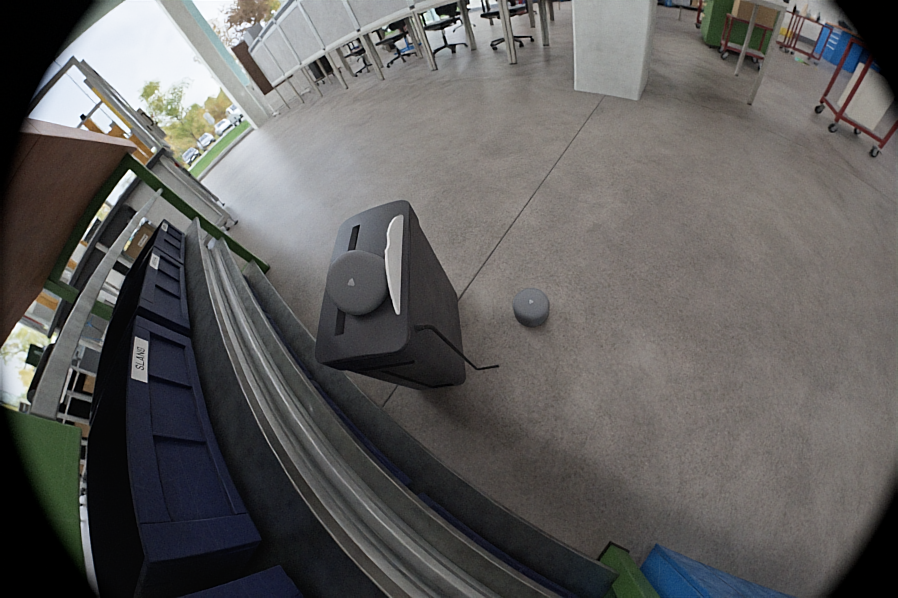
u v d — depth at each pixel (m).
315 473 0.280
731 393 0.453
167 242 0.531
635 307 0.641
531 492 0.501
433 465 0.484
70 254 0.355
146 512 0.079
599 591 0.276
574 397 0.583
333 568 0.136
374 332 0.358
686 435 0.453
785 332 0.449
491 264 0.833
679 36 1.916
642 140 0.960
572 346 0.644
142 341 0.211
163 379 0.208
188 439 0.178
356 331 0.366
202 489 0.147
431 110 1.634
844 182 0.511
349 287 0.350
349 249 0.467
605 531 0.409
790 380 0.392
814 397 0.337
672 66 1.372
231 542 0.120
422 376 0.546
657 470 0.440
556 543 0.351
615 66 1.055
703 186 0.758
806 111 0.799
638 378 0.556
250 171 2.567
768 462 0.334
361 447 0.342
